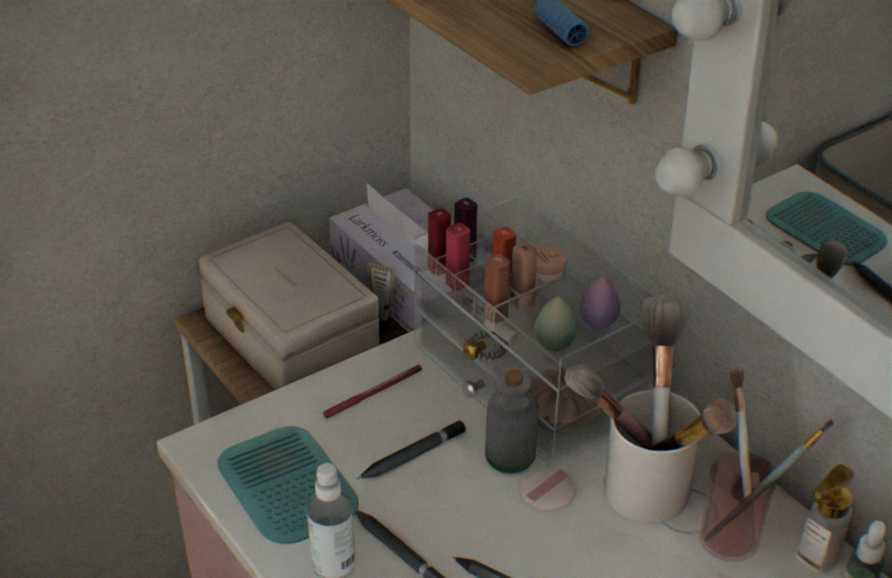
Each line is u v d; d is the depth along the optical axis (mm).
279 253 1603
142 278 1643
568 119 1477
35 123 1442
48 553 1783
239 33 1541
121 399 1722
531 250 1361
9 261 1513
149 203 1591
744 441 1254
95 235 1568
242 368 1578
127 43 1460
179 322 1644
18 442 1655
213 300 1601
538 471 1353
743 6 1125
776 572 1260
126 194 1565
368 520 1296
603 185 1467
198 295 1710
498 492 1345
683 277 1406
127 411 1739
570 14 1231
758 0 1107
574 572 1263
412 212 1711
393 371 1486
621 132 1407
